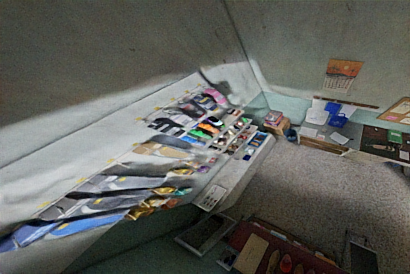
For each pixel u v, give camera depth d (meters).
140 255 0.992
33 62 0.438
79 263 0.765
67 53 0.484
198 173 1.331
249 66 1.404
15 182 0.484
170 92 0.818
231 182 1.538
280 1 0.795
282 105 2.055
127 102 0.677
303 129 1.721
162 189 0.971
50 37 0.446
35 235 0.533
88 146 0.607
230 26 1.023
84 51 0.513
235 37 1.103
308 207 1.726
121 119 0.669
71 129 0.557
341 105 1.559
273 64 1.300
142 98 0.714
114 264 0.875
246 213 1.708
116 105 0.647
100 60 0.554
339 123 1.635
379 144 1.544
